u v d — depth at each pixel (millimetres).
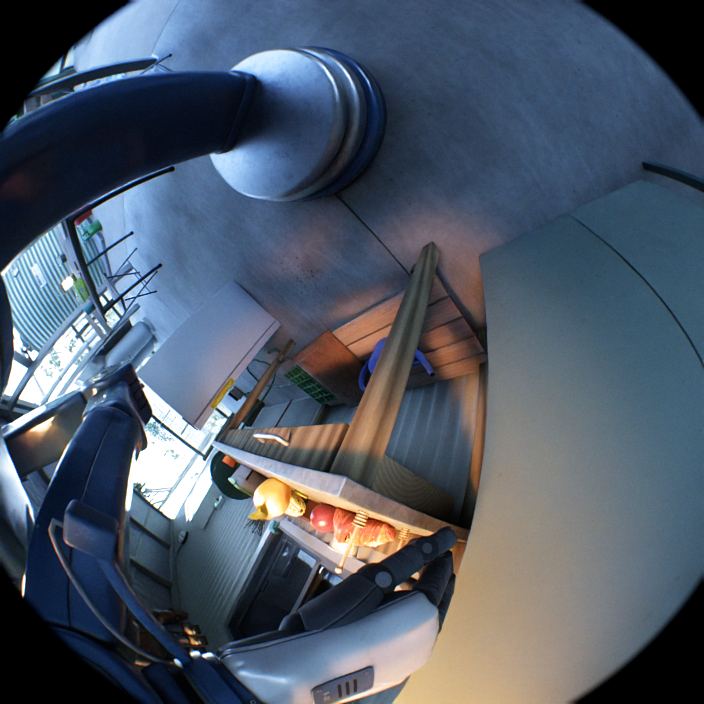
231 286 1345
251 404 1294
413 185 686
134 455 159
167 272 1637
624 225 256
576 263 348
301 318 1425
